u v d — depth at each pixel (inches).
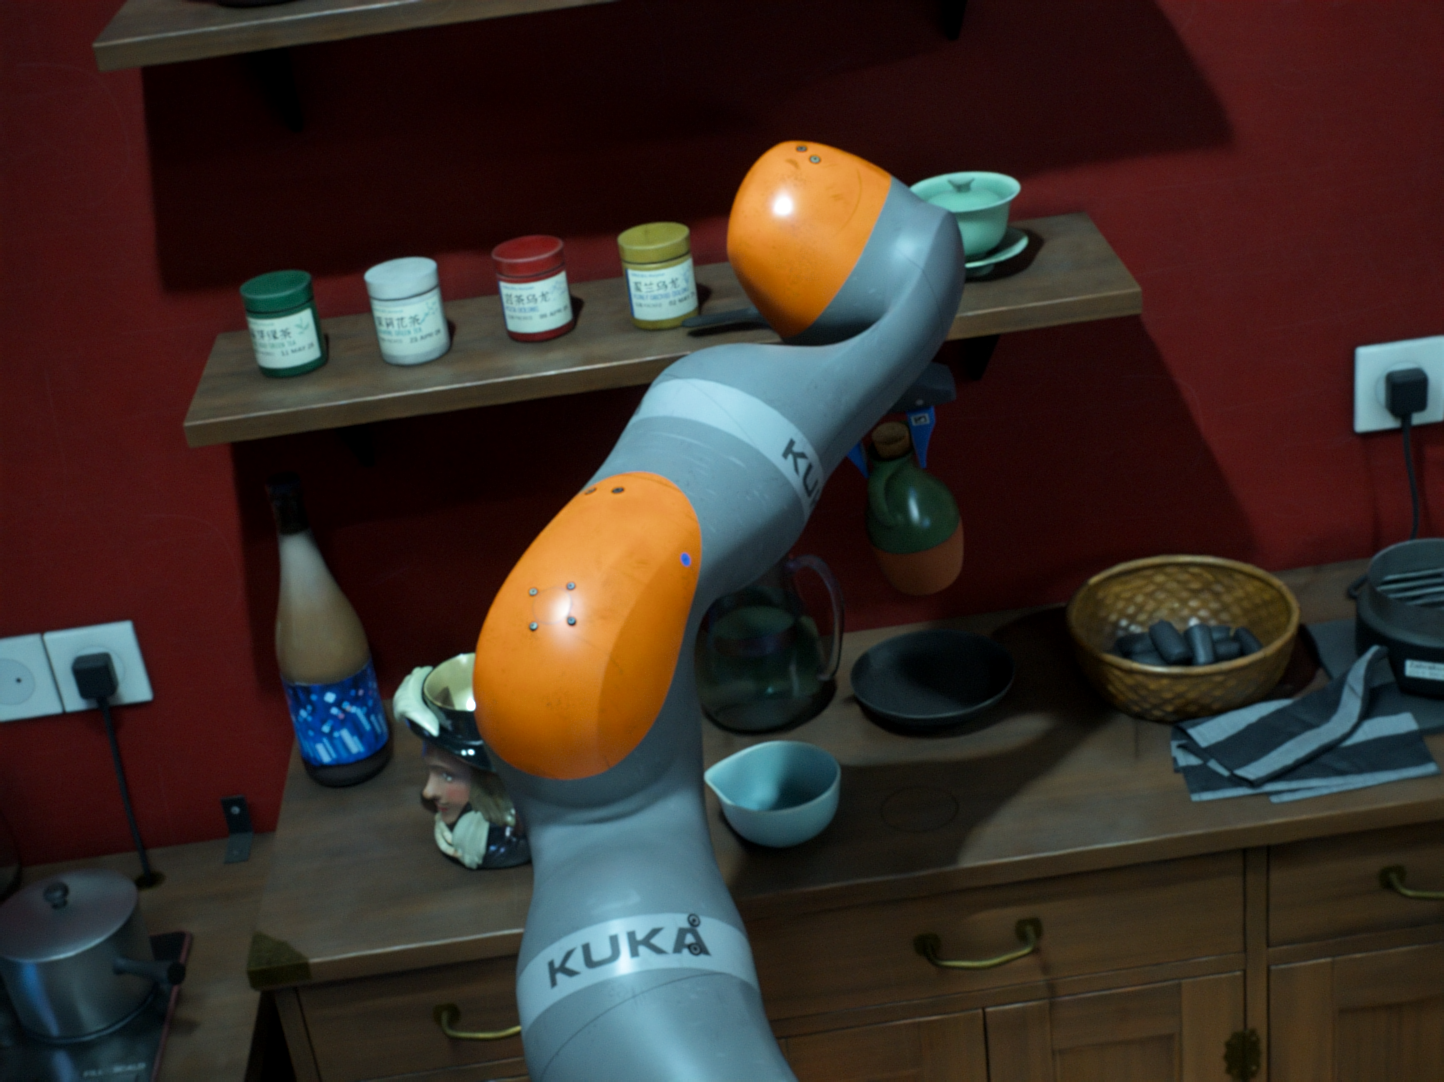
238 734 80.18
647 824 49.17
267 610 77.90
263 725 80.09
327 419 66.17
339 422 66.24
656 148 71.17
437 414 74.91
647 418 53.53
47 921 70.93
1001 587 79.88
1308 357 76.55
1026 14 70.10
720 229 72.63
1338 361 76.72
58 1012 70.72
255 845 81.29
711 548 50.43
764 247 56.47
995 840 67.28
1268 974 70.01
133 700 78.76
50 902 71.13
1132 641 74.98
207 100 69.27
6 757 79.85
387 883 69.18
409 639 78.91
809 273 56.41
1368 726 69.55
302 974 66.15
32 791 80.61
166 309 72.38
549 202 71.73
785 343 60.41
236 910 77.64
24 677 77.95
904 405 64.85
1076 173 72.72
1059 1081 71.40
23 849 81.75
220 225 71.20
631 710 48.07
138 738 79.92
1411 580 73.55
